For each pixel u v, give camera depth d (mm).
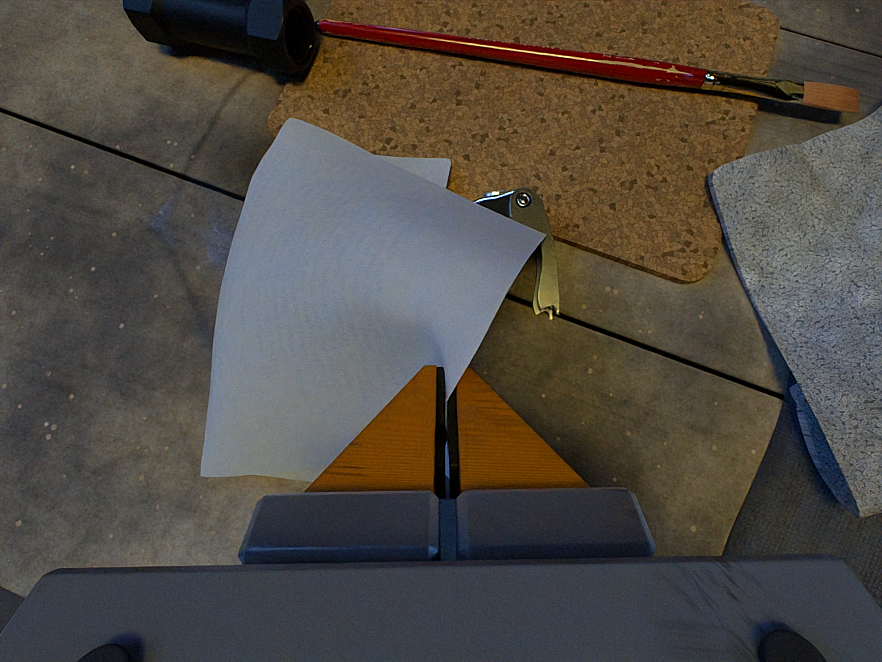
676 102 214
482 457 88
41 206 213
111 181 215
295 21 212
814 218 189
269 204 169
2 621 941
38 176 217
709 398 187
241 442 163
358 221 150
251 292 158
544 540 68
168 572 55
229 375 163
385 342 137
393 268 130
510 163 208
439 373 117
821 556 57
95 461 186
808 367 173
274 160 181
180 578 54
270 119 216
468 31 225
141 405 191
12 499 183
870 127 206
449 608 51
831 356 169
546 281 181
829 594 52
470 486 81
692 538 175
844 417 162
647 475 181
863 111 217
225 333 164
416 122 214
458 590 53
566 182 206
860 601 52
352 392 154
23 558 178
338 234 148
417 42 218
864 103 218
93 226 210
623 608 51
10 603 949
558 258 202
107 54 232
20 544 179
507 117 214
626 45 222
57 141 221
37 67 231
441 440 97
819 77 222
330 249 144
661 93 215
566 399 188
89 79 229
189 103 224
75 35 235
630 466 182
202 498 182
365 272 134
